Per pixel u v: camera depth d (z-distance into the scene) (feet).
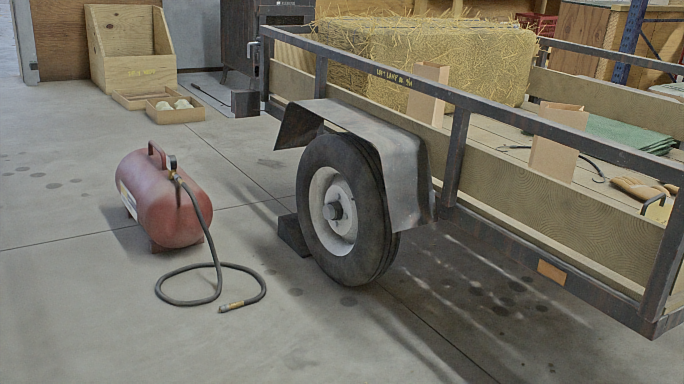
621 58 7.901
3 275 6.209
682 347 5.904
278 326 5.740
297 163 9.957
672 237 3.630
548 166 5.564
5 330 5.386
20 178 8.551
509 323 6.071
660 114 7.529
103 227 7.353
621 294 4.152
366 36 7.053
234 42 13.683
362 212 5.720
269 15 12.734
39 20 13.260
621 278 4.233
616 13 12.908
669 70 7.396
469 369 5.350
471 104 4.862
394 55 7.224
